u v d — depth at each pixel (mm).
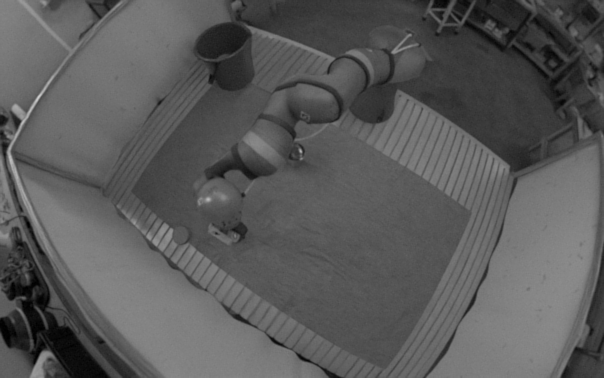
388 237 922
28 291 765
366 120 1046
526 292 533
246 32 944
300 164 990
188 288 881
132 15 746
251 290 917
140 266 768
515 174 896
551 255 488
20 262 747
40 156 697
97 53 719
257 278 928
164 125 1165
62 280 395
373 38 700
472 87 2040
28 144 622
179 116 1158
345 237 939
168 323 566
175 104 1182
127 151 1140
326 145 1044
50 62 1988
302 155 1008
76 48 602
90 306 371
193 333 602
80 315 1066
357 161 1014
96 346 710
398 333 815
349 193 982
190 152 1096
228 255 960
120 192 1083
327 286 895
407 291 857
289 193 1005
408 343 798
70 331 704
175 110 1175
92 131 917
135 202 1061
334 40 2305
